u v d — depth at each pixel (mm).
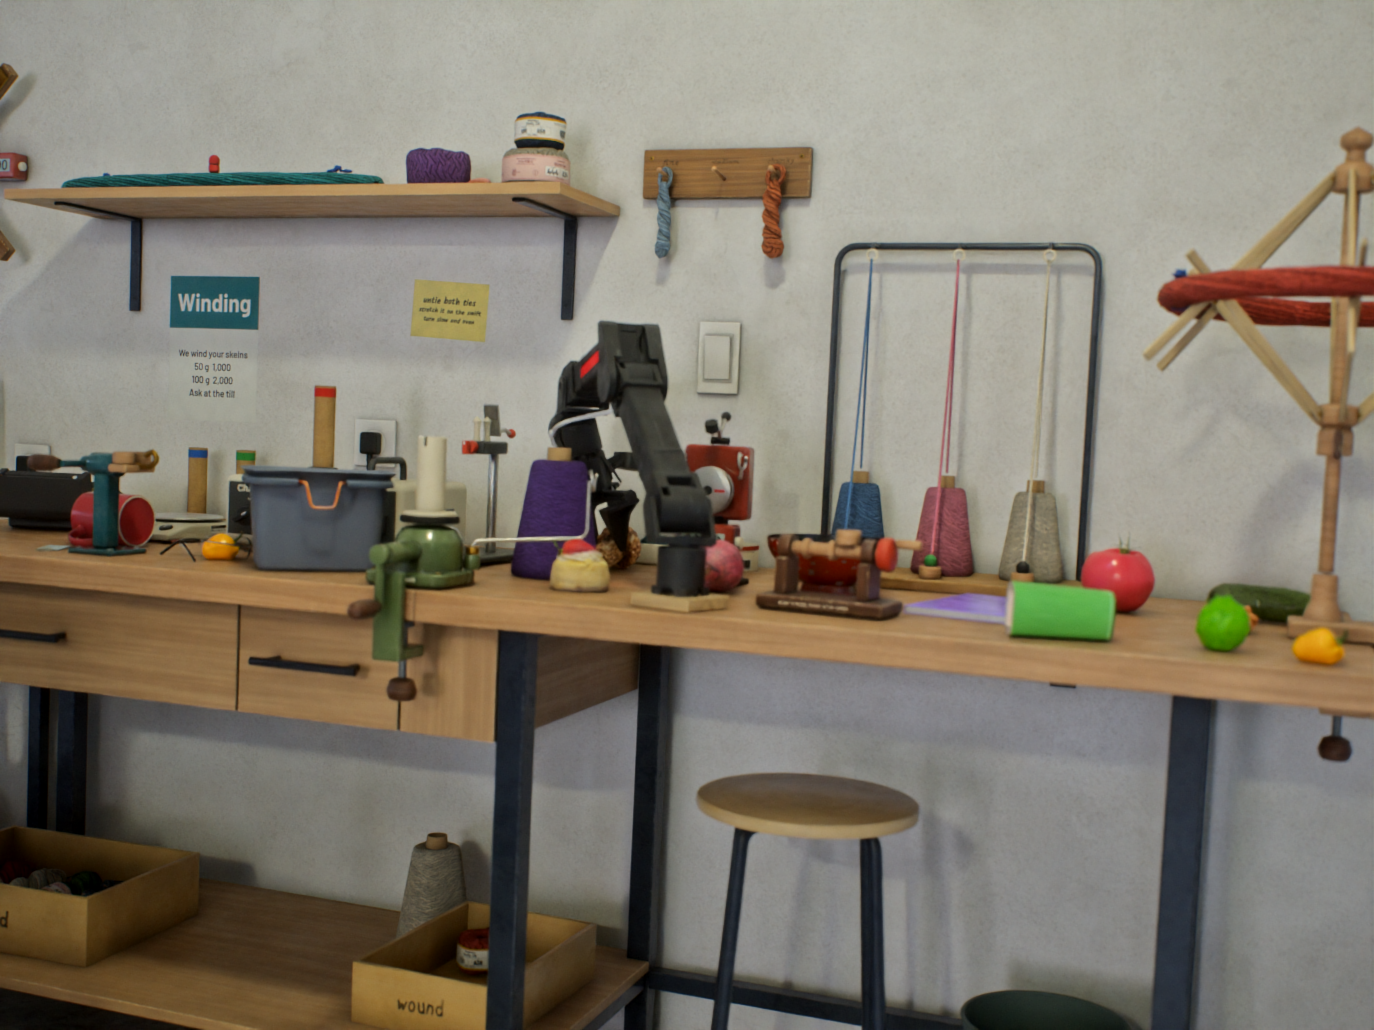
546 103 2687
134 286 2991
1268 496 2315
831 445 2506
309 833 2920
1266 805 2336
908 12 2466
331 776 2898
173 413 2981
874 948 1998
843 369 2528
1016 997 2307
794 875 2596
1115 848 2414
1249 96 2299
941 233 2464
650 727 2587
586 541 2230
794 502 2567
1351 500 2276
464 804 2804
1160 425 2363
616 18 2636
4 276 3108
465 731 2107
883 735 2533
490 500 2466
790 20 2532
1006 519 2449
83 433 3058
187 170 2947
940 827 2508
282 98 2868
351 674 2114
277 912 2774
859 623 1865
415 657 2038
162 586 2136
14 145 3085
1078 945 2441
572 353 2692
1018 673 1742
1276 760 2328
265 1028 2251
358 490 2178
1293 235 2287
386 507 2361
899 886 2535
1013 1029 2306
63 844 2818
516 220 2717
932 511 2371
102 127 3010
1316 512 2293
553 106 2683
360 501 2182
